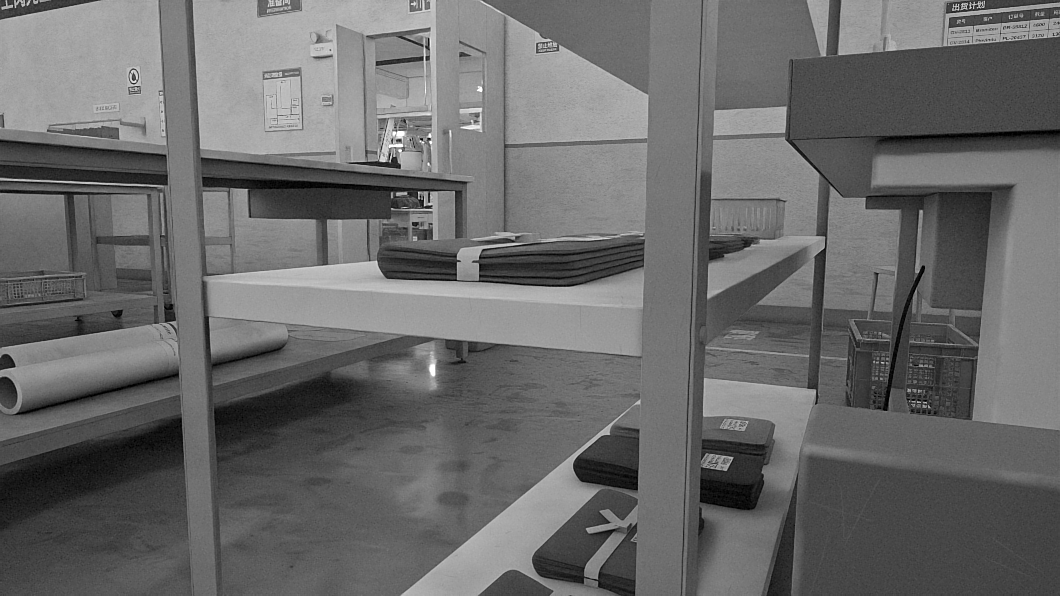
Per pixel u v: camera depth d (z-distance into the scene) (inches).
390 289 22.10
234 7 243.05
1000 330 13.40
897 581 7.03
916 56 13.11
